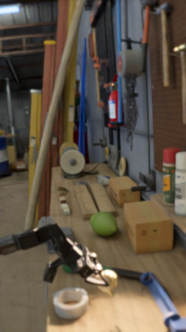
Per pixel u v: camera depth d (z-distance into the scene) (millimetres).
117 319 784
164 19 1003
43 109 3341
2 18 5712
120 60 1449
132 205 1346
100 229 1305
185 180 837
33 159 3455
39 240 665
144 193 1731
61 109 3388
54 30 6673
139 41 1484
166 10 981
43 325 1885
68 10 3546
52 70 3295
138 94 1512
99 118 3268
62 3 3197
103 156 3241
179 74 1011
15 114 11078
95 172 2645
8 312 2029
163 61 1051
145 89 1510
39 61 8483
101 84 2435
